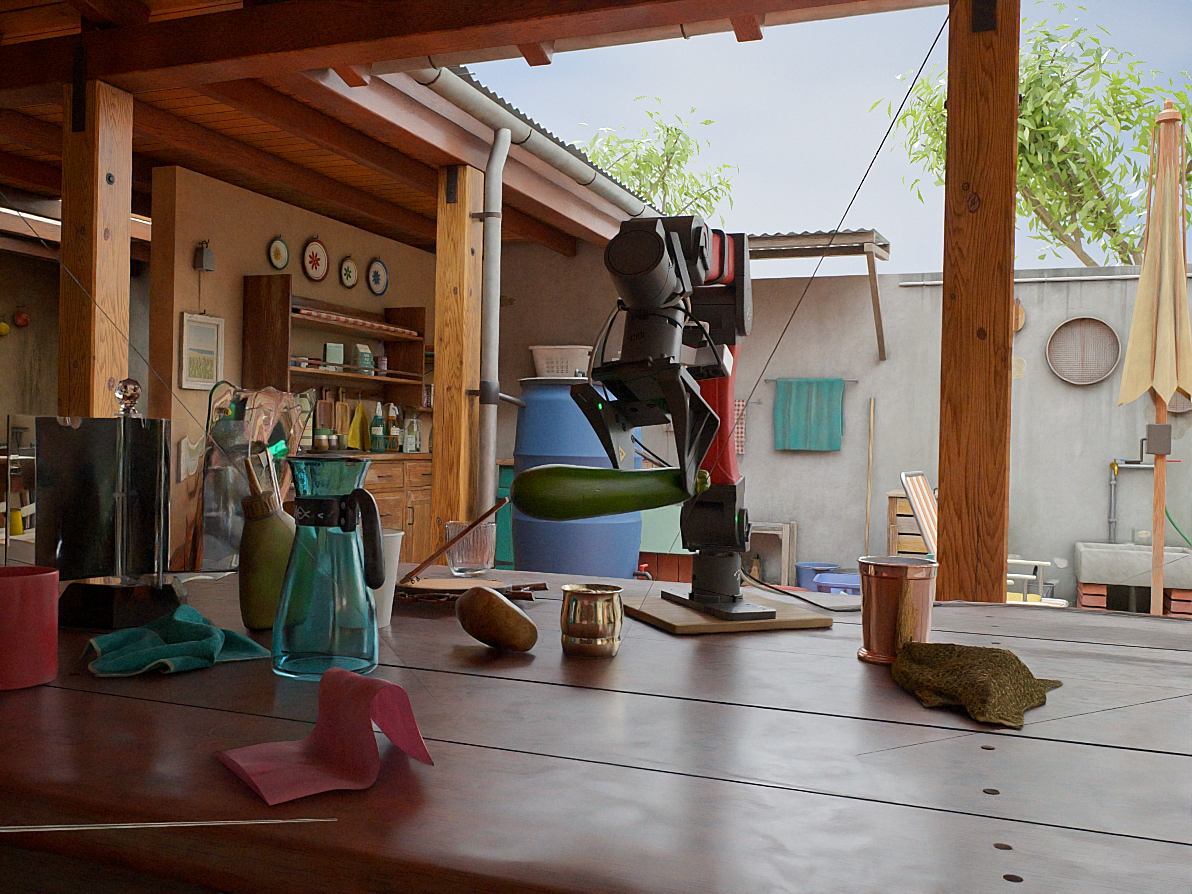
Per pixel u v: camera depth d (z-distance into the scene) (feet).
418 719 2.747
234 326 18.123
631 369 3.107
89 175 10.721
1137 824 2.089
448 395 14.612
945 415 7.756
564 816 2.063
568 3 8.843
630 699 3.005
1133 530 20.236
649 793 2.208
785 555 21.578
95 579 4.115
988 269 7.653
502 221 20.744
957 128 7.732
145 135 15.100
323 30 9.717
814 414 22.201
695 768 2.386
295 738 2.550
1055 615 4.671
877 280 19.905
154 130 15.051
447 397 14.617
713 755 2.487
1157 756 2.556
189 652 3.251
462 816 2.052
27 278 28.697
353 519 3.178
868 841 1.967
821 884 1.771
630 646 3.763
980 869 1.848
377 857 1.852
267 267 18.907
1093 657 3.756
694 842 1.944
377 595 3.993
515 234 23.970
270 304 18.096
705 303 4.164
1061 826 2.072
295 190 18.339
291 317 18.202
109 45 10.636
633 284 3.103
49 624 3.044
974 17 7.680
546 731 2.660
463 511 14.597
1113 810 2.167
